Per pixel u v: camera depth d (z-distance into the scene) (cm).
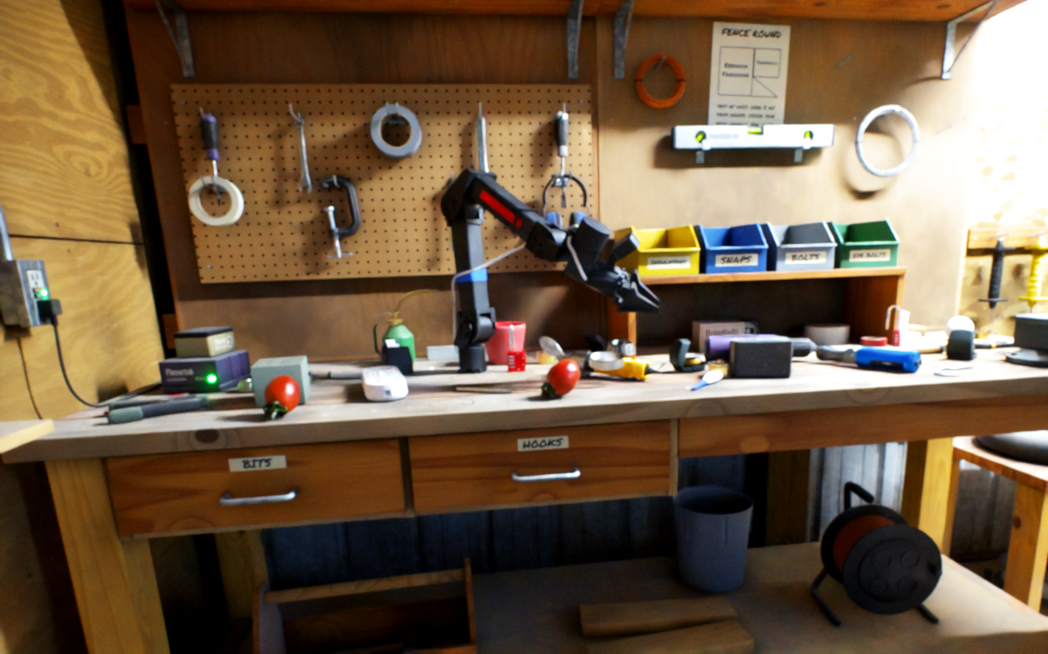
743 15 161.3
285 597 134.8
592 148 165.7
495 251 166.0
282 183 155.5
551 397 113.1
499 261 166.7
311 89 151.8
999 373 123.9
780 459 194.7
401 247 162.6
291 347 166.5
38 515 113.8
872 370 131.3
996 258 195.1
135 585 111.8
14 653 106.0
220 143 151.8
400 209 160.5
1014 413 126.2
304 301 164.5
